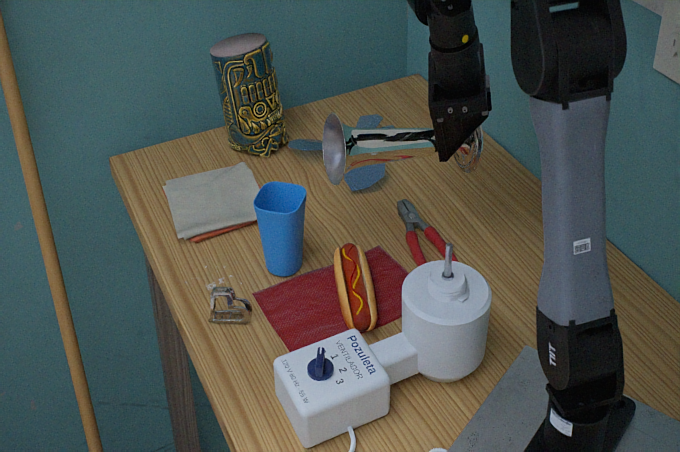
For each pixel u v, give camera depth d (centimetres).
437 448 91.8
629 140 112.2
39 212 130.8
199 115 149.8
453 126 110.2
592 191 79.2
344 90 161.3
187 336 106.8
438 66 104.9
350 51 158.0
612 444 89.7
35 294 151.0
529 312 108.9
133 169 136.6
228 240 121.7
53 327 155.7
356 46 158.1
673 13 99.6
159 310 149.2
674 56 100.7
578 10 76.6
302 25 151.1
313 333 106.5
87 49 135.6
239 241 121.5
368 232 122.6
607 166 117.5
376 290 112.6
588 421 85.6
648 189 111.0
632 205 114.6
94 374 164.5
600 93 76.7
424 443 93.0
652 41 104.4
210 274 115.9
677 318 107.5
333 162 112.0
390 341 98.4
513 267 115.9
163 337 152.2
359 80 161.8
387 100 152.6
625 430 92.3
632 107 110.3
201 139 143.4
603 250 81.1
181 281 114.9
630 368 101.0
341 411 91.8
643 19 105.0
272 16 147.6
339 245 120.3
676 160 105.3
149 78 142.5
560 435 86.2
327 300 111.3
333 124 110.6
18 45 130.5
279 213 108.6
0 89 132.2
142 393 172.0
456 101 104.3
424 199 128.6
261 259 118.2
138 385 170.6
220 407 97.5
